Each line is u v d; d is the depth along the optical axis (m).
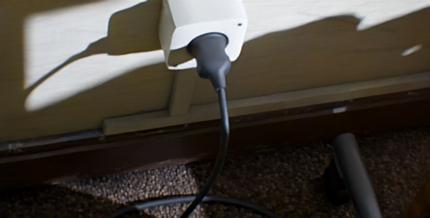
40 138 1.112
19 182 1.160
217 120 1.156
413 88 1.205
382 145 1.268
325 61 1.127
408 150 1.269
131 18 0.976
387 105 1.222
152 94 1.097
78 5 0.940
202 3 0.952
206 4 0.952
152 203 1.179
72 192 1.181
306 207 1.208
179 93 1.087
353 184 1.128
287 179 1.226
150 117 1.120
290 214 1.201
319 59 1.121
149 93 1.094
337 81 1.170
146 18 0.982
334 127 1.235
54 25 0.956
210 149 1.205
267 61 1.098
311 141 1.251
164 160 1.200
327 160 1.247
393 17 1.087
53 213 1.164
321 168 1.240
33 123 1.088
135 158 1.179
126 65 1.040
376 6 1.061
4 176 1.141
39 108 1.066
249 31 1.043
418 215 1.140
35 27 0.951
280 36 1.064
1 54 0.973
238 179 1.218
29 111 1.067
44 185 1.182
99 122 1.118
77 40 0.984
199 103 1.136
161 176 1.207
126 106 1.105
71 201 1.175
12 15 0.928
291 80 1.143
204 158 1.220
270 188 1.216
